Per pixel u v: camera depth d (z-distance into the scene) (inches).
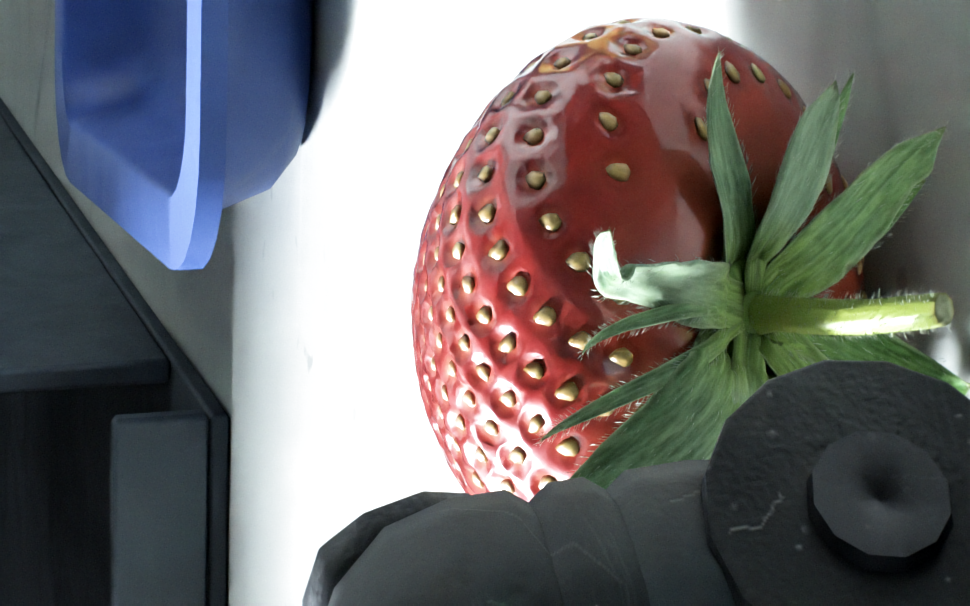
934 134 5.32
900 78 5.77
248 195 11.20
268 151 10.98
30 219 17.79
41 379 13.86
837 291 5.61
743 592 2.77
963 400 3.03
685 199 5.28
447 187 5.68
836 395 3.03
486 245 5.37
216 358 13.60
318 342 11.33
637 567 2.84
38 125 20.71
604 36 5.57
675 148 5.31
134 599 13.24
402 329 9.98
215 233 10.72
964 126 5.47
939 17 5.56
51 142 19.92
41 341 14.41
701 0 6.92
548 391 5.25
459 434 5.57
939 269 5.62
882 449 2.93
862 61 5.96
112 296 15.65
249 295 12.72
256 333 12.59
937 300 4.83
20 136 21.20
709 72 5.47
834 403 3.02
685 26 5.70
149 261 15.57
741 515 2.86
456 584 2.80
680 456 5.20
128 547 13.14
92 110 14.32
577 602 2.78
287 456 12.02
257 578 12.79
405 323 9.93
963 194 5.49
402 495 10.06
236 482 13.21
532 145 5.38
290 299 11.84
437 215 5.74
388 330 10.18
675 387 5.19
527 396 5.28
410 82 9.75
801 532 2.84
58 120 14.65
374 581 2.88
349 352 10.80
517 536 2.87
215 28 10.37
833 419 3.00
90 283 15.95
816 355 5.52
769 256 5.43
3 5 23.09
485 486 5.53
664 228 5.25
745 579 2.78
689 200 5.29
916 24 5.68
